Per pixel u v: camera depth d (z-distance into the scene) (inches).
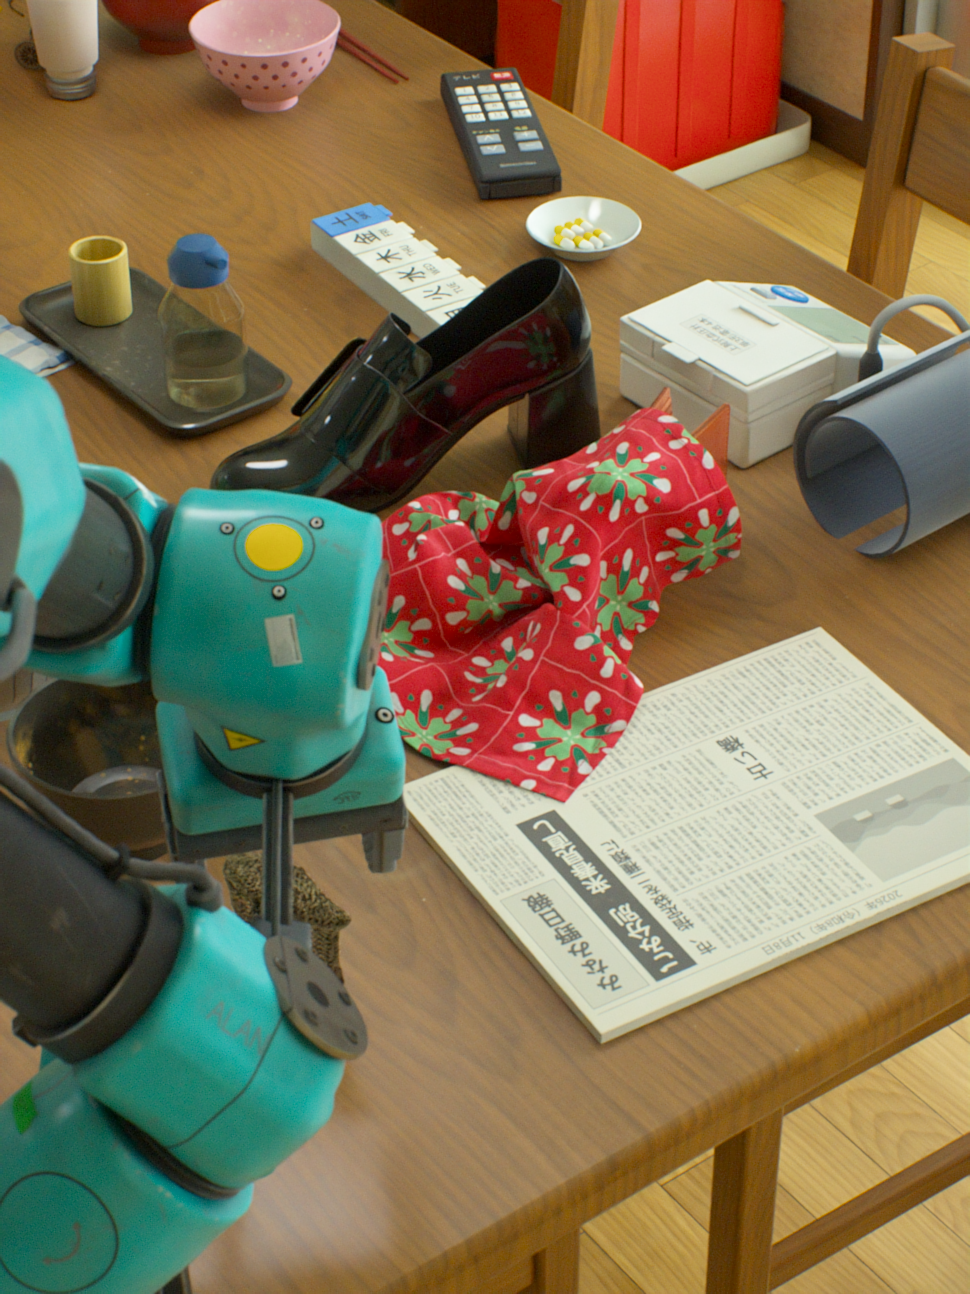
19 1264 33.95
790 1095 47.26
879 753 53.38
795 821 51.72
